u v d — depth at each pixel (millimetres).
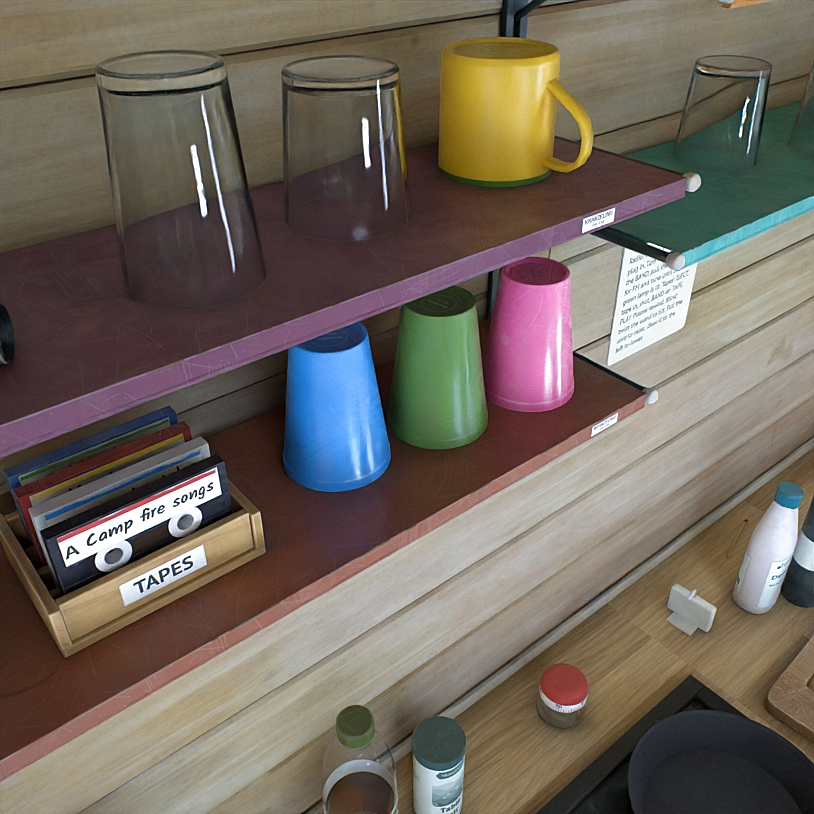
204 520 470
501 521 933
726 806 954
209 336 369
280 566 488
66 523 418
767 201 666
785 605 1217
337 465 536
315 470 539
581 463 995
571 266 805
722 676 1113
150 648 438
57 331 373
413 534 521
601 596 1205
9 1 406
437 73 596
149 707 694
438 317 537
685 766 995
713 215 642
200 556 467
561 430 601
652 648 1153
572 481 1000
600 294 860
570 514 1035
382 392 644
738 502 1401
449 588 924
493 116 505
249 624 457
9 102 425
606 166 563
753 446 1349
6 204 446
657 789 971
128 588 443
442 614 939
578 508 1042
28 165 445
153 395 350
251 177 535
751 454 1359
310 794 926
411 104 593
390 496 541
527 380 609
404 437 588
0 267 431
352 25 534
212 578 477
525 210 495
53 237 470
